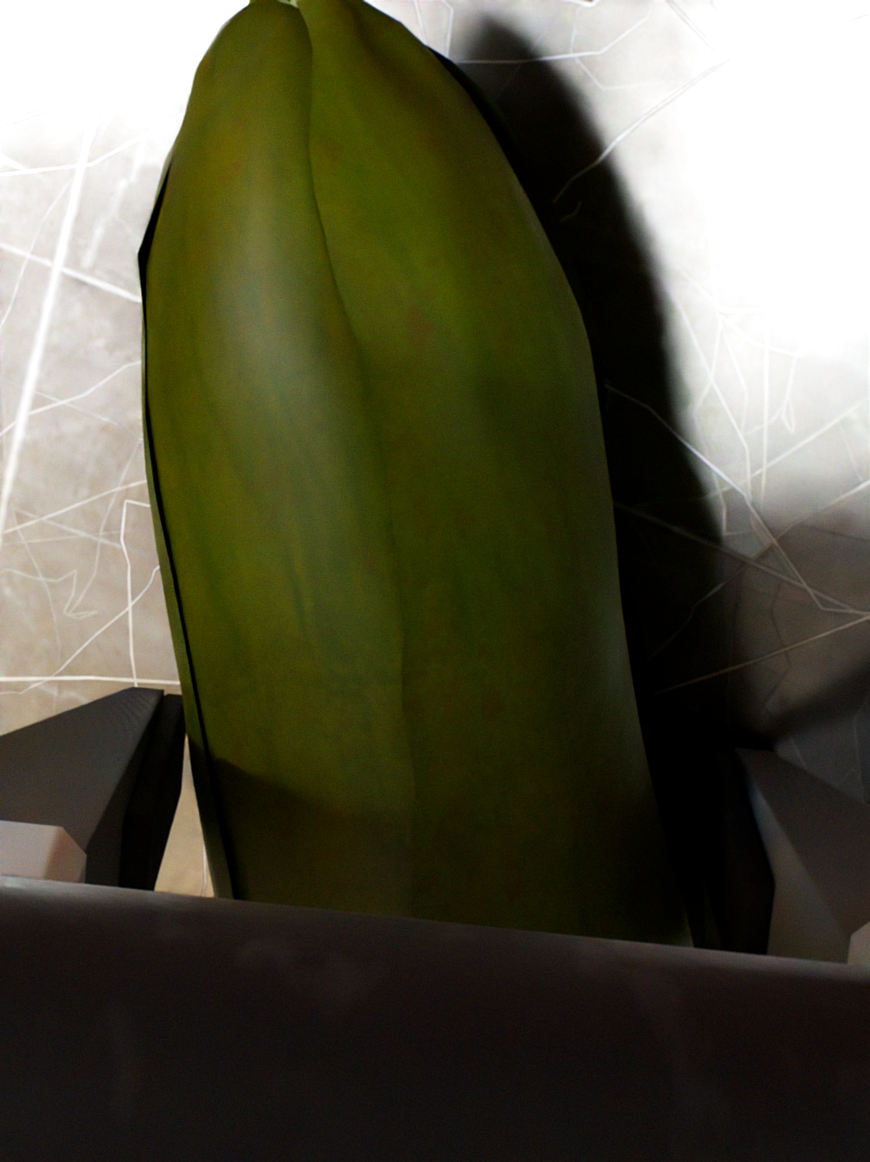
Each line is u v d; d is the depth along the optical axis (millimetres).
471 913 218
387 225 211
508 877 218
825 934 189
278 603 215
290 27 216
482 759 216
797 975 118
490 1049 113
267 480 213
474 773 216
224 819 226
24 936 117
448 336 211
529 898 218
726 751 243
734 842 221
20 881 122
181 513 220
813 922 194
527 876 218
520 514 214
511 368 214
